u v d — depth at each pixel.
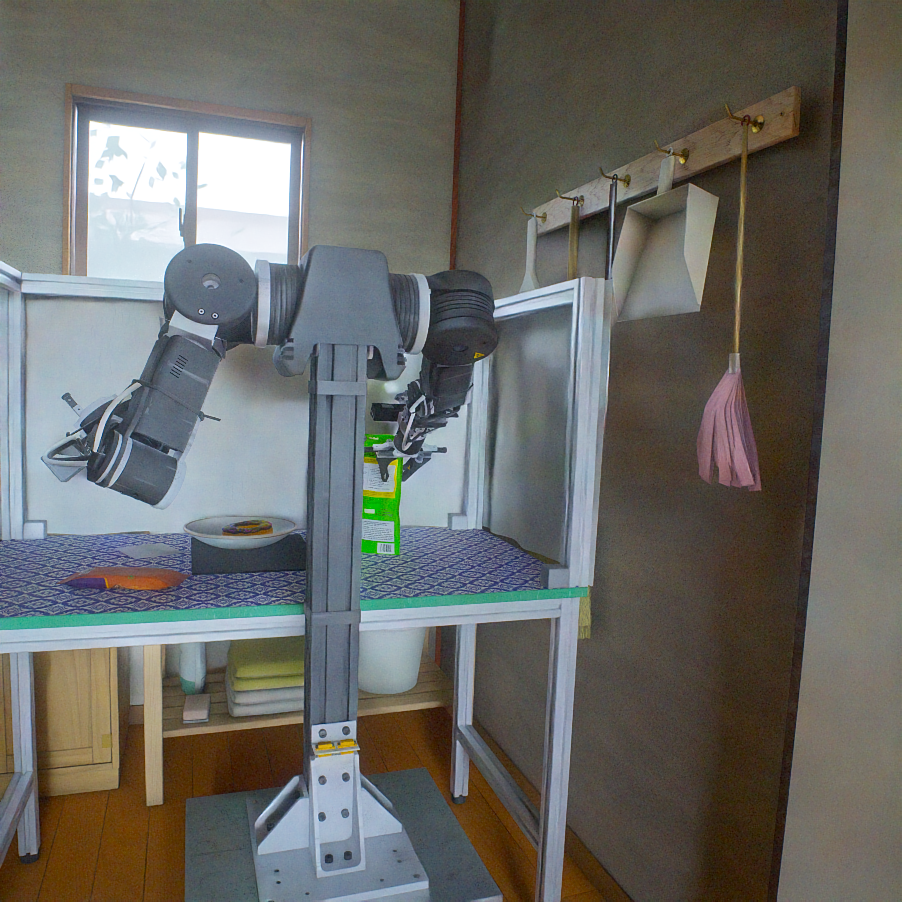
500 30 2.112
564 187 1.745
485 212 2.212
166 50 2.090
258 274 0.829
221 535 1.549
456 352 0.949
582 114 1.665
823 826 0.950
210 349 0.826
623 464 1.503
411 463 1.486
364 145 2.317
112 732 1.847
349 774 0.929
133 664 2.218
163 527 1.639
